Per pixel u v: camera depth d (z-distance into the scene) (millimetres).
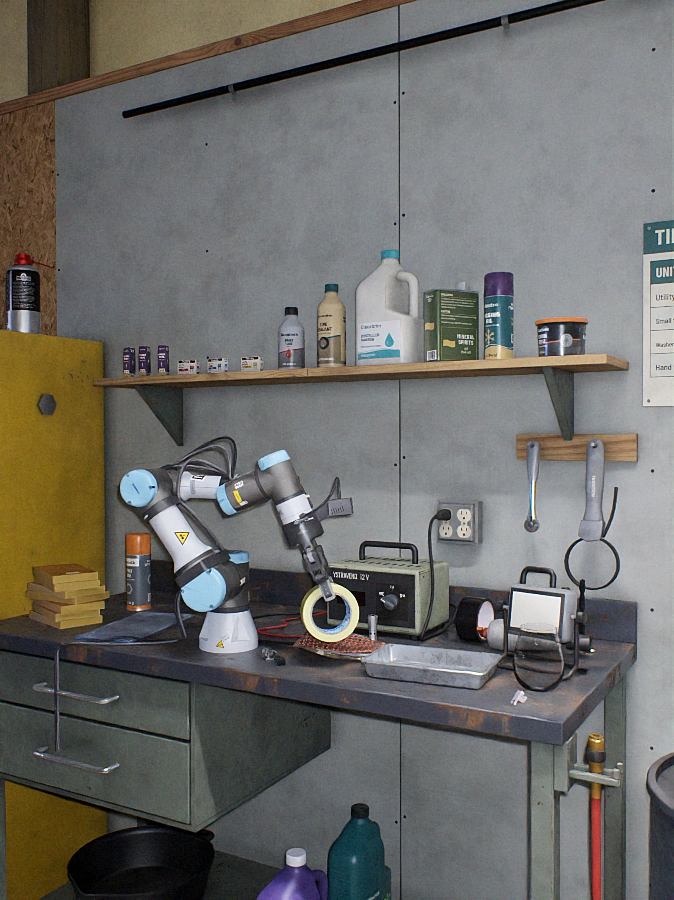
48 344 2487
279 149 2365
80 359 2594
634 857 1931
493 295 1923
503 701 1491
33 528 2444
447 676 1574
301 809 2364
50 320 2813
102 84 2678
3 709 2072
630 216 1913
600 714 1963
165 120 2561
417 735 2188
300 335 2188
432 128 2142
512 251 2047
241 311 2437
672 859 1451
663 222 1877
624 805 1903
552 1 1991
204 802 1819
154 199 2587
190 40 2704
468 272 2102
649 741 1911
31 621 2154
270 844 2417
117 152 2657
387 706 1537
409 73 2170
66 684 1966
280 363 2192
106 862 2320
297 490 1704
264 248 2395
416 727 2189
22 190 2867
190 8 2702
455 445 2125
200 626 2091
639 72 1899
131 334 2641
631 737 1930
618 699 1885
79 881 2214
